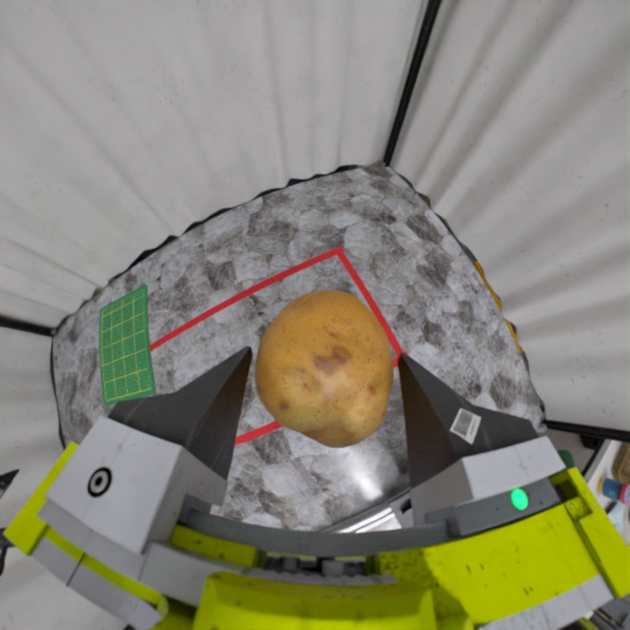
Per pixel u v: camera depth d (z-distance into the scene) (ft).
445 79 0.793
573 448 3.189
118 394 1.250
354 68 0.879
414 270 1.538
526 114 0.576
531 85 0.456
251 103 0.918
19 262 0.735
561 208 0.702
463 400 0.200
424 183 1.654
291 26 0.544
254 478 1.153
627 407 0.554
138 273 1.538
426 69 0.849
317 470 1.179
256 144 1.249
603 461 1.171
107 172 0.805
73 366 1.294
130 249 1.463
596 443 2.760
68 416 1.162
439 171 1.443
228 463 0.221
